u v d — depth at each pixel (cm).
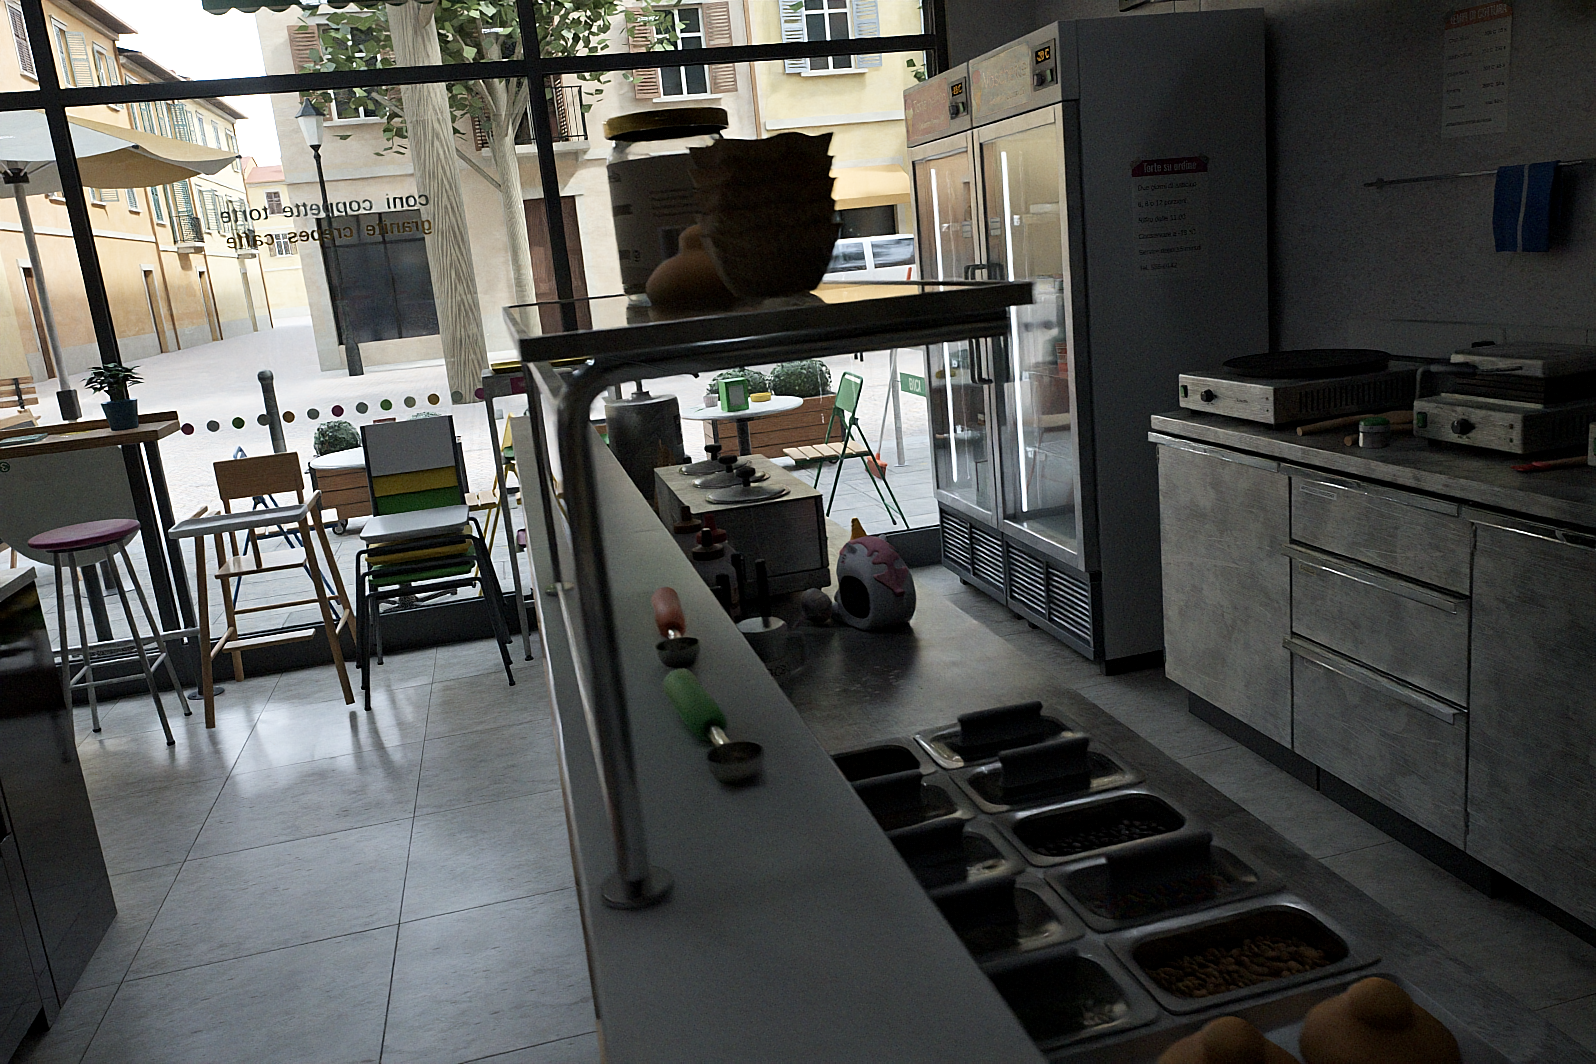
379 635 481.3
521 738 394.9
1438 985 86.3
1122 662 397.3
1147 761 126.0
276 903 303.2
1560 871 224.7
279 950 281.2
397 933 283.5
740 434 586.4
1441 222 314.5
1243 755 330.5
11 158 542.4
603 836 74.0
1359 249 345.4
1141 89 356.9
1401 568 254.0
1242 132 367.4
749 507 191.7
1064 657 418.3
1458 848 260.2
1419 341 322.2
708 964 59.5
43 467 502.6
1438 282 318.5
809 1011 55.1
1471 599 236.9
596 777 82.6
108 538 405.9
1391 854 274.1
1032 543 419.5
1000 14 510.2
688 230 91.5
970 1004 54.4
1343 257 352.3
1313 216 362.3
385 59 2076.3
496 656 482.9
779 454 812.8
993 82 394.3
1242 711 320.8
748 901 64.9
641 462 283.7
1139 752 128.3
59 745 286.4
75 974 275.8
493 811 342.9
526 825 332.1
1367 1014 76.4
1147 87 357.3
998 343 428.3
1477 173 293.3
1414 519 248.1
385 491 472.9
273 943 284.5
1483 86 294.9
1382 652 263.7
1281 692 302.3
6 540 504.4
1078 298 364.8
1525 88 283.6
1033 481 441.7
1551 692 220.5
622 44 2259.3
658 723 91.2
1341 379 297.8
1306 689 292.2
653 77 2437.7
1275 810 299.1
